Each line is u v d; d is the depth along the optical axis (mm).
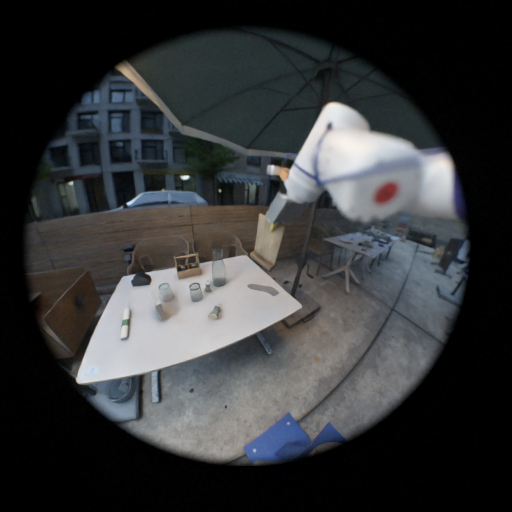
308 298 1534
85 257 1128
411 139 771
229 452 354
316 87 801
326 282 1979
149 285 765
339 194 123
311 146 197
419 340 820
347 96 771
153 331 482
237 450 366
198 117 1100
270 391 699
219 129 1368
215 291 778
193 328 530
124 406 429
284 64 587
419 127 601
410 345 810
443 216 97
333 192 139
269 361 914
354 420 435
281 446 377
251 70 627
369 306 1428
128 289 699
